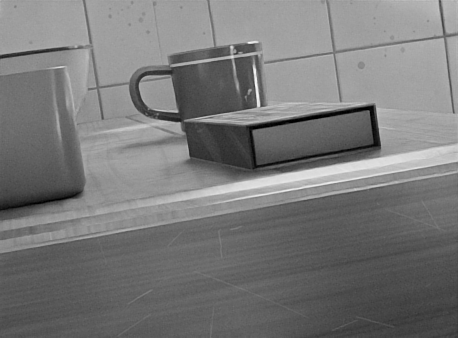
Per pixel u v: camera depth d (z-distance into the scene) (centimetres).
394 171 32.0
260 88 73.0
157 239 30.2
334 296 31.3
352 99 129.0
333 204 31.2
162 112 73.6
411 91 130.4
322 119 46.2
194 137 54.0
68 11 121.2
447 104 131.6
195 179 45.6
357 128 46.7
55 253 29.7
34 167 44.6
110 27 122.3
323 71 128.0
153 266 30.2
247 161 45.7
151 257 30.2
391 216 31.6
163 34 123.6
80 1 121.4
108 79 122.8
